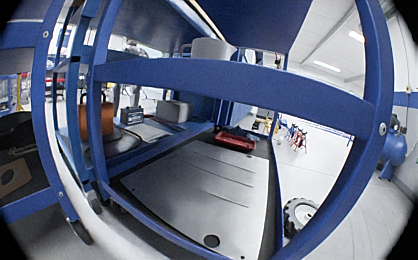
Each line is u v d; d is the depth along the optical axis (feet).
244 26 1.940
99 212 0.973
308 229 0.342
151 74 0.451
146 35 2.461
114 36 15.627
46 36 0.241
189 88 0.402
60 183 0.488
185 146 2.064
